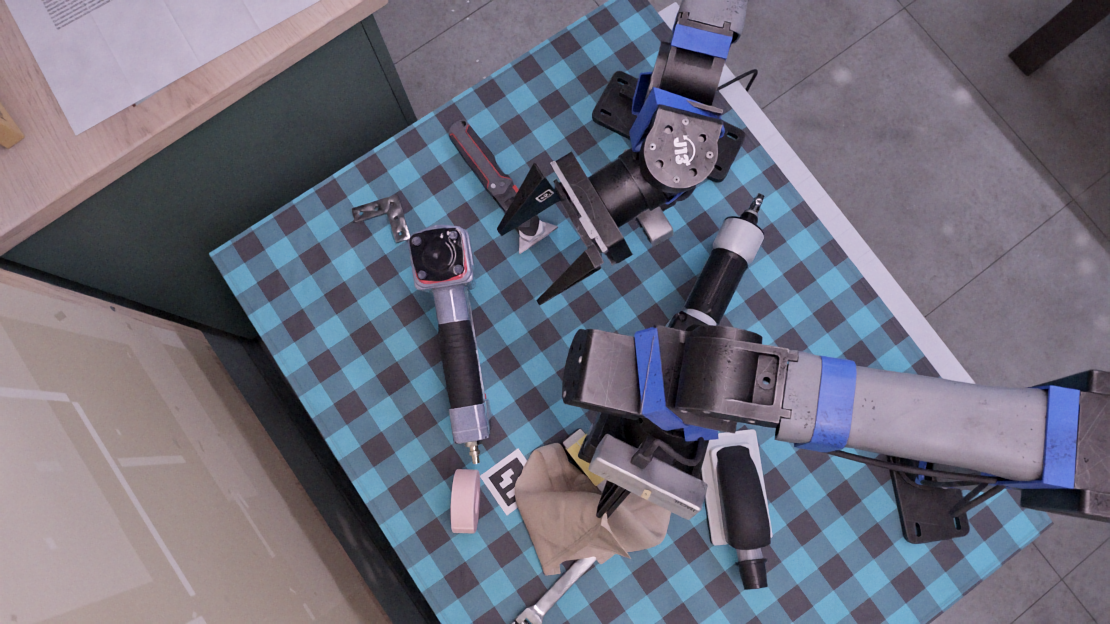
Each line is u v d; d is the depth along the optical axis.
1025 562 1.540
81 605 0.530
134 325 0.938
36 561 0.518
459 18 1.750
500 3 1.758
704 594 0.842
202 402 0.977
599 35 0.965
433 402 0.878
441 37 1.741
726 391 0.483
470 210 0.921
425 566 0.845
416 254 0.727
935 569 0.849
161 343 0.980
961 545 0.854
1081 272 1.654
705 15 0.643
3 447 0.564
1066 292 1.645
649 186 0.670
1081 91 1.732
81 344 0.781
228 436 0.982
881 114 1.717
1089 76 1.740
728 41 0.643
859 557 0.851
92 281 0.976
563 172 0.681
